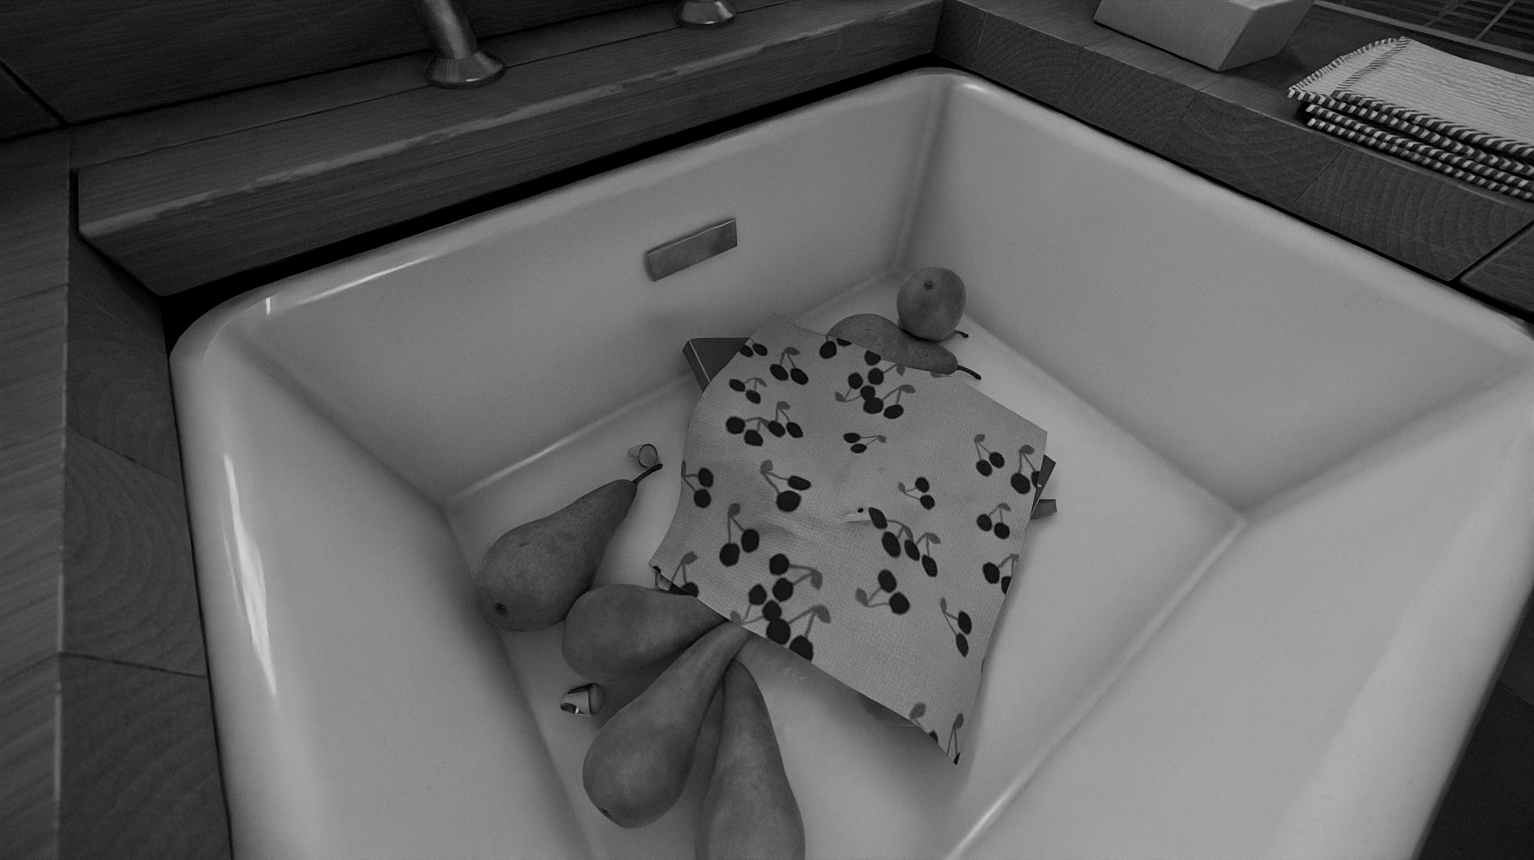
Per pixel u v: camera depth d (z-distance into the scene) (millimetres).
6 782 112
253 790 147
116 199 237
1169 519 422
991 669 354
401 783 181
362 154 267
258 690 161
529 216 314
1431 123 268
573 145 324
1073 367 479
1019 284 482
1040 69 396
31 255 213
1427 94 283
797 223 453
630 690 342
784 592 330
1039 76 399
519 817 241
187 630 164
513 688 326
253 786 147
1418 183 277
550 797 283
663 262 384
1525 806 884
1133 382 440
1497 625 180
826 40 383
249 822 143
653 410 476
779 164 398
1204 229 347
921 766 321
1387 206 290
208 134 273
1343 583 237
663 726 282
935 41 451
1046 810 267
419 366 329
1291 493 383
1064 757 305
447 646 276
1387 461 315
